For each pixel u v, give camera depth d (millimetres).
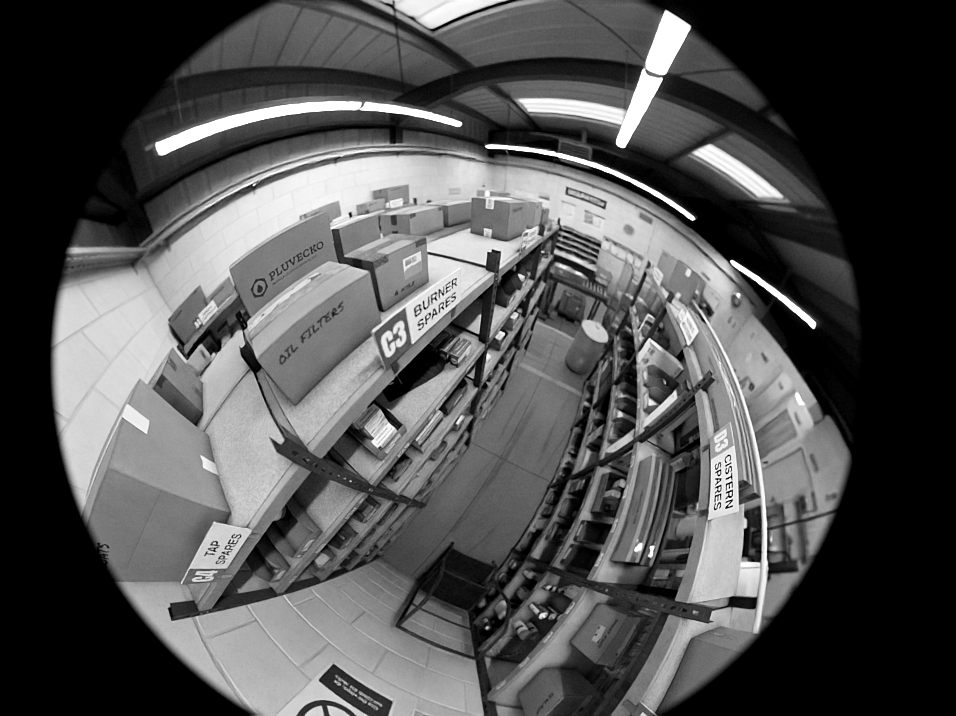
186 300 466
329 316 384
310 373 394
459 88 750
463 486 2015
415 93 885
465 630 521
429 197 2983
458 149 2745
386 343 415
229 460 242
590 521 844
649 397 973
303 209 1405
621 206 2752
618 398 1432
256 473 252
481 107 1615
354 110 838
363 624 291
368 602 517
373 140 1469
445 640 359
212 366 436
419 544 1544
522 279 1395
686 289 837
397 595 771
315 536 410
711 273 1750
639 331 1370
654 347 1022
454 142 2523
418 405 828
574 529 872
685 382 553
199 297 600
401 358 494
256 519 180
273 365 296
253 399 374
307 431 347
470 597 857
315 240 536
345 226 654
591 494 1018
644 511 457
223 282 818
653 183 2750
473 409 1570
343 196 1745
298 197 1241
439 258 838
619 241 3448
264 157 547
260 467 265
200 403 298
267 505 214
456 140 2511
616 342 1984
